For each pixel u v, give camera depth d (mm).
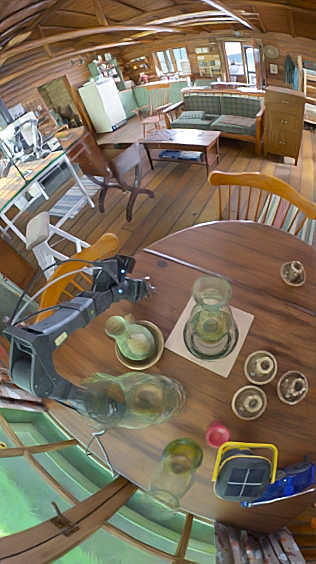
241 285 730
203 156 2156
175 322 720
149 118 3018
